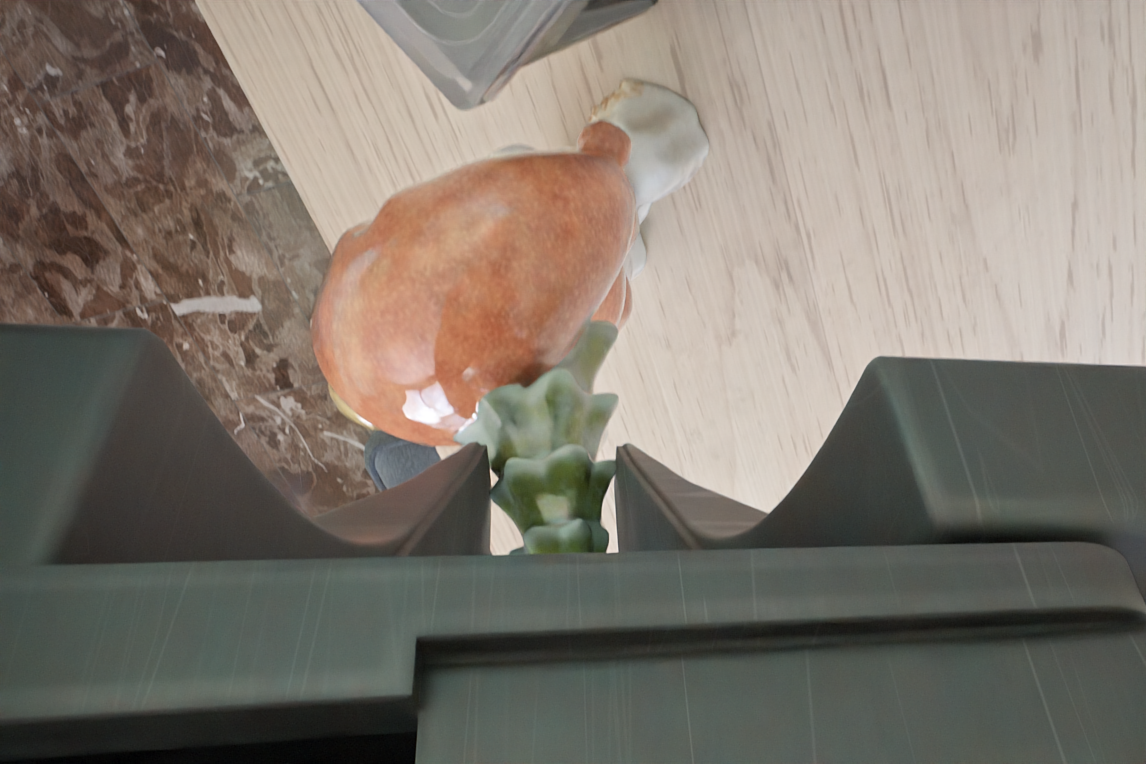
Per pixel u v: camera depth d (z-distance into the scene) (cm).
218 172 105.7
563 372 14.1
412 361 13.2
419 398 13.6
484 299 13.1
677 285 23.9
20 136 108.3
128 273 117.2
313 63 22.3
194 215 109.9
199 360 123.5
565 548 13.7
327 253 109.3
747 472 27.0
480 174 13.3
